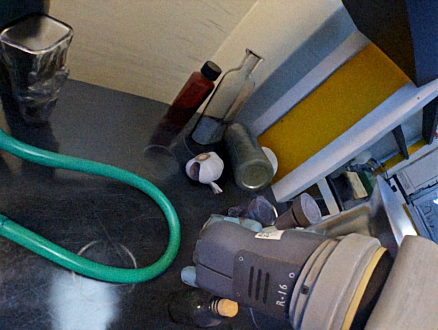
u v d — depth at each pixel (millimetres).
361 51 324
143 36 495
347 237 86
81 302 154
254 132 513
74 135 237
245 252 112
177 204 286
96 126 265
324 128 379
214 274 123
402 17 144
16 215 153
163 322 188
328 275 72
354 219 167
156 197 253
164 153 320
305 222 325
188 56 594
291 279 92
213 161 303
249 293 106
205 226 147
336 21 334
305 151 407
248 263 109
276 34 427
